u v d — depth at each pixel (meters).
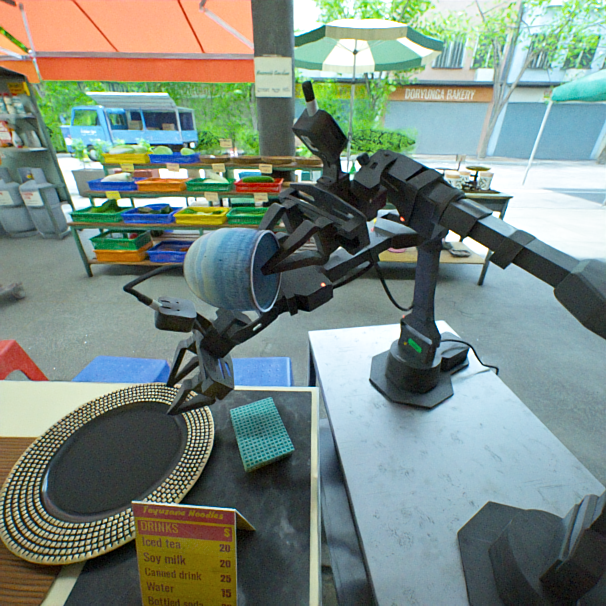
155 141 11.280
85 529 0.387
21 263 2.958
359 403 0.706
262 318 0.429
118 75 4.469
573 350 1.881
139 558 0.313
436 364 0.706
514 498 0.526
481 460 0.586
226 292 0.286
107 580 0.354
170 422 0.539
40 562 0.354
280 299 0.434
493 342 1.941
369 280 2.715
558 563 0.342
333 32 2.962
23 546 0.368
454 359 0.791
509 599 0.395
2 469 0.465
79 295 2.408
